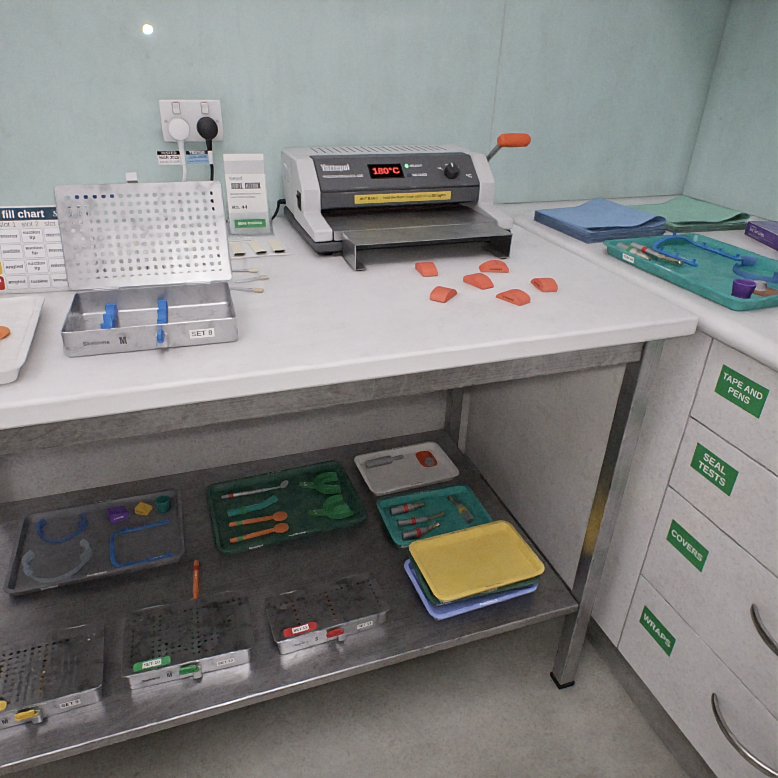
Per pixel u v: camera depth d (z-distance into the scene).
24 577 1.247
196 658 1.057
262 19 1.202
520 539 1.295
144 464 1.575
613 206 1.391
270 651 1.116
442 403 1.801
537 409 1.472
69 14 1.102
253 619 1.177
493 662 1.411
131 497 1.446
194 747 1.222
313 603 1.168
